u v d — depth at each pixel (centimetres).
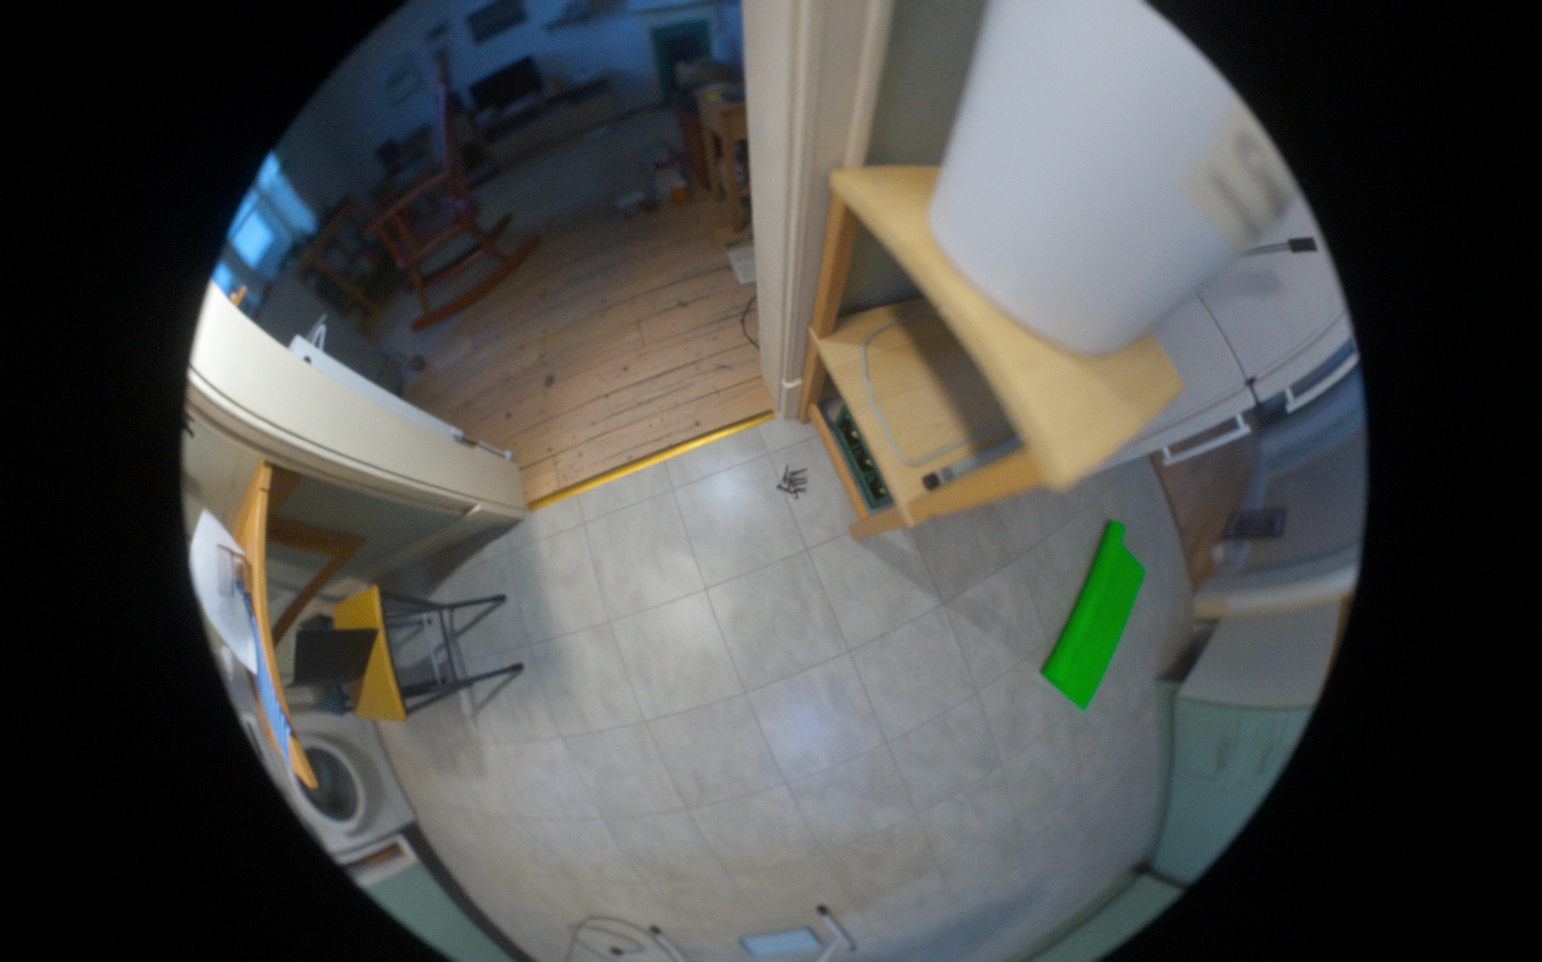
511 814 55.2
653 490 90.0
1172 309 13.9
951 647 76.3
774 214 39.6
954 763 65.4
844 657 76.4
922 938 37.3
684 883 52.2
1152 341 23.8
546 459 93.0
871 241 46.0
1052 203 13.5
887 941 38.8
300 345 22.8
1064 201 12.7
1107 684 68.0
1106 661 70.4
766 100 25.5
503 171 174.3
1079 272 15.6
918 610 79.7
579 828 57.0
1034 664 73.1
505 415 98.1
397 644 70.5
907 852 55.8
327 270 71.0
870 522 67.1
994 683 72.3
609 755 66.7
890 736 69.3
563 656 75.2
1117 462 71.9
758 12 15.5
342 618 33.9
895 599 80.8
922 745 67.9
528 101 132.4
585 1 77.0
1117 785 52.2
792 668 75.7
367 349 73.6
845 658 76.3
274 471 17.8
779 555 84.6
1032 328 22.1
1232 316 26.0
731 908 48.6
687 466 92.1
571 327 109.3
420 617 75.0
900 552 84.6
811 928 44.5
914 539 85.6
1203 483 88.9
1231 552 65.8
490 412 98.6
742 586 82.2
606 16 100.0
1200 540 80.5
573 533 86.0
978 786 62.0
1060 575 81.0
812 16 13.2
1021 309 21.4
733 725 70.9
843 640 77.8
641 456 93.1
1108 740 60.7
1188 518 84.1
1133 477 90.4
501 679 71.5
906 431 52.2
